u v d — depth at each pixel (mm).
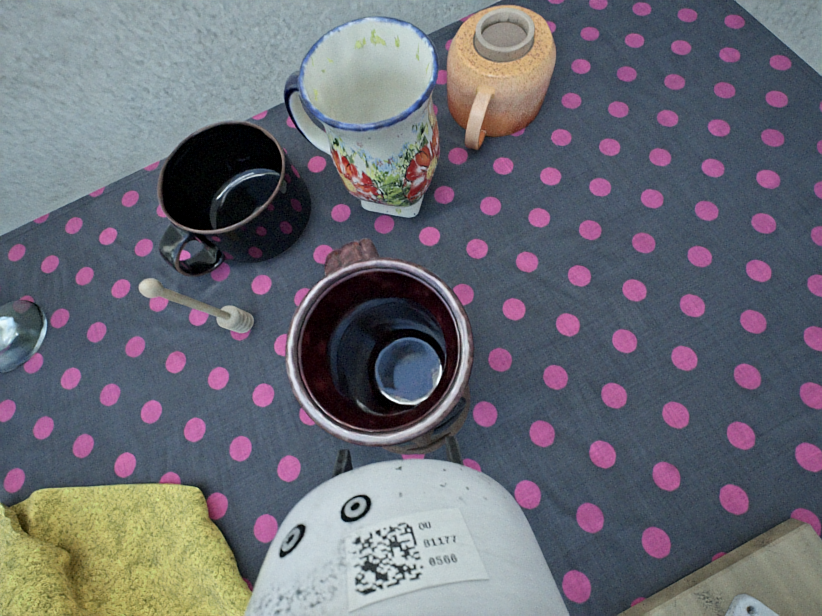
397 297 192
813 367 267
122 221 363
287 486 279
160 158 520
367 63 251
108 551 271
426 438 186
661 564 243
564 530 254
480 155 344
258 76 479
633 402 272
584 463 264
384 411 254
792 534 229
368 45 241
